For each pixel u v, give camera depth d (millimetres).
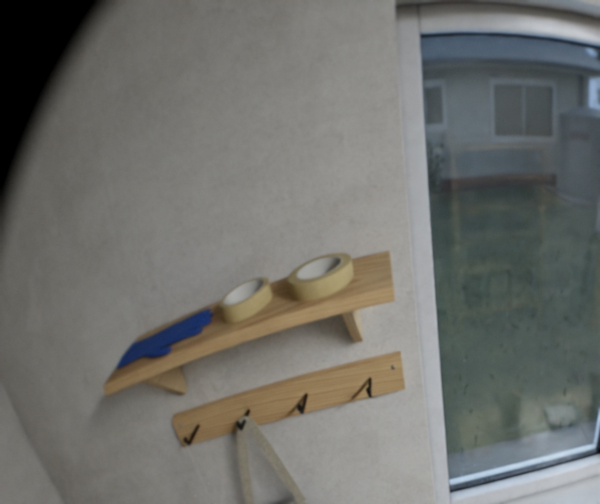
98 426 628
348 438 842
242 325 510
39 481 583
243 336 509
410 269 688
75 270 452
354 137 540
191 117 427
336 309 532
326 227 607
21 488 510
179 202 492
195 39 361
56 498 647
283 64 440
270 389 714
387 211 622
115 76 326
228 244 564
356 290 542
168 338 515
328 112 506
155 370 482
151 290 546
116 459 685
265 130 488
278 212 567
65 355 517
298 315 520
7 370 452
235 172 506
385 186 598
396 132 554
